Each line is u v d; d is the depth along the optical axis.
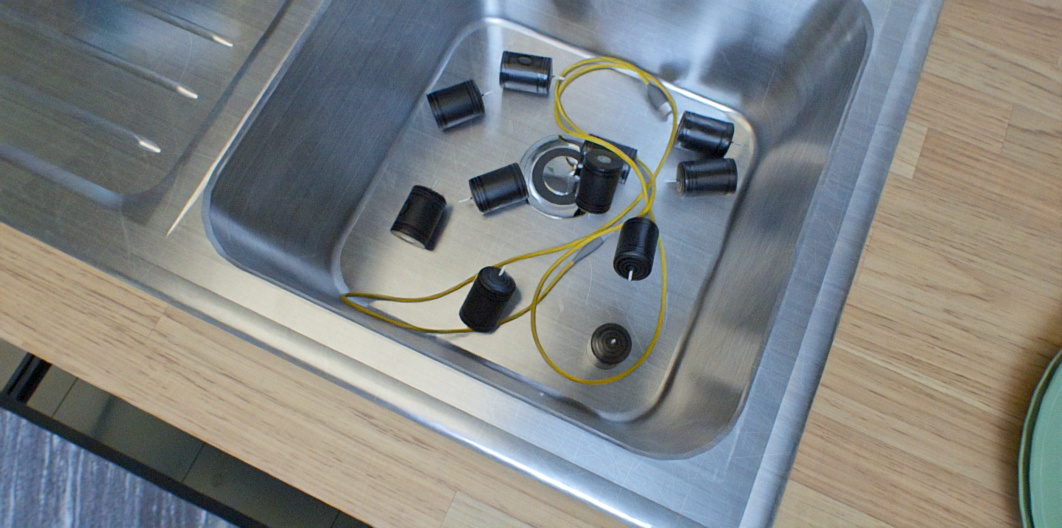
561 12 0.548
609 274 0.524
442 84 0.574
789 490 0.318
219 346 0.337
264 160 0.399
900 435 0.326
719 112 0.567
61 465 0.440
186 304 0.340
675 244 0.532
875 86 0.380
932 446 0.324
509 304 0.517
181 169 0.363
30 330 0.339
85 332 0.339
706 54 0.517
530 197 0.542
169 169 0.370
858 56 0.399
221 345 0.337
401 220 0.501
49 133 0.376
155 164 0.371
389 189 0.545
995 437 0.326
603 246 0.531
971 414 0.329
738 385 0.343
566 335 0.510
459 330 0.493
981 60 0.388
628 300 0.518
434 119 0.564
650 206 0.525
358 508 0.315
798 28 0.450
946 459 0.323
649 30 0.520
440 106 0.529
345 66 0.441
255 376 0.333
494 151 0.555
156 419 1.203
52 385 1.220
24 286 0.346
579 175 0.546
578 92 0.572
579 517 0.314
